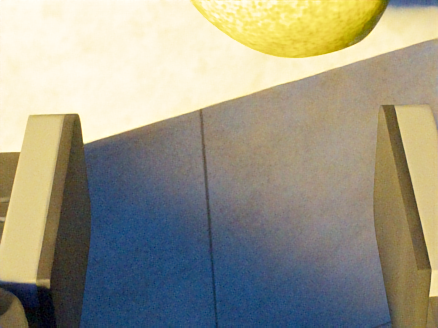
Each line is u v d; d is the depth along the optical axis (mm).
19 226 143
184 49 320
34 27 297
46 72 305
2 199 154
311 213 1676
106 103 318
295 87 1544
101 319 1605
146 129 1474
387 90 1619
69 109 314
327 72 1555
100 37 307
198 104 332
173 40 317
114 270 1570
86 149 1450
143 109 324
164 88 324
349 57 347
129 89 319
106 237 1535
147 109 325
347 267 1767
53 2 296
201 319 1689
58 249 143
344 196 1687
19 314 129
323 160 1633
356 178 1679
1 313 129
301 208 1662
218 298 1682
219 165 1556
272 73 338
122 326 1628
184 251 1607
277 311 1750
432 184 147
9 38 295
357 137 1639
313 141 1607
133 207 1529
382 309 1853
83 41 305
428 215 143
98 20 304
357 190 1693
